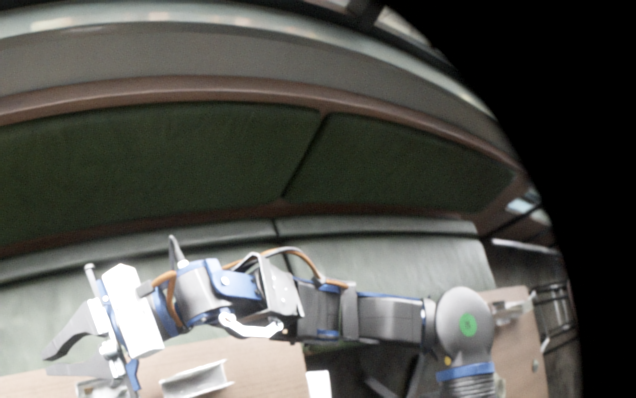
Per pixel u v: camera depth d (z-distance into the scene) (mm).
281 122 752
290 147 841
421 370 1572
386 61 502
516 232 1471
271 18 498
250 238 1180
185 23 494
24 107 630
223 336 1146
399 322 452
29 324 1145
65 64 583
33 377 841
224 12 495
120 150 811
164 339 458
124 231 1255
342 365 1608
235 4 500
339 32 504
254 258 442
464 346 391
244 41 539
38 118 702
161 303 443
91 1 493
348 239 1185
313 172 951
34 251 1171
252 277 435
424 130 725
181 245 1176
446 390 425
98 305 485
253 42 539
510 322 867
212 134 788
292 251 445
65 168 839
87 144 776
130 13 490
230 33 515
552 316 1668
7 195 887
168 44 554
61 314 1148
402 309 447
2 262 1163
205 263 418
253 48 557
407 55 511
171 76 639
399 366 1611
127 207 1033
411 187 998
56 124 711
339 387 1600
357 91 649
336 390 1599
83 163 833
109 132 750
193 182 962
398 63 503
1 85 604
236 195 1041
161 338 455
